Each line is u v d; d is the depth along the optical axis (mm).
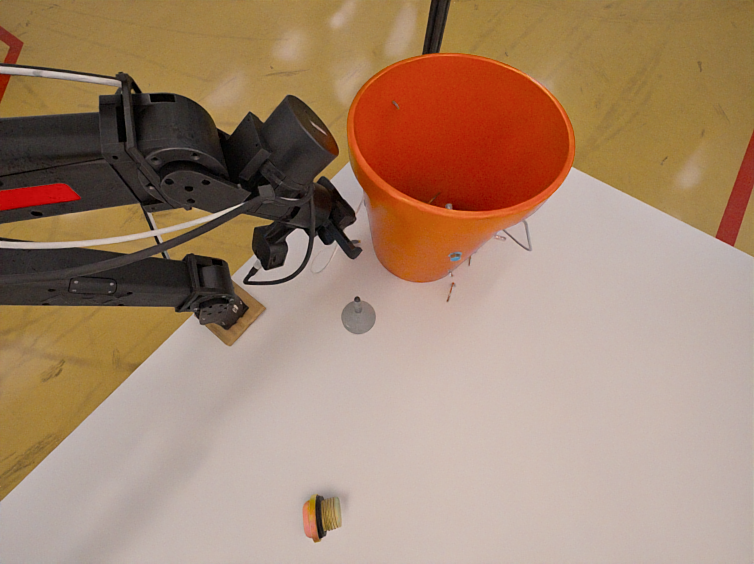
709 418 461
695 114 1710
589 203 618
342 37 2002
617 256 570
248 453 444
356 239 586
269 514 415
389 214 346
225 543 403
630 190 1501
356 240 573
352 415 464
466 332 514
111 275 309
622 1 2160
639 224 598
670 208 1458
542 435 452
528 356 498
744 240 1387
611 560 395
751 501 419
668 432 453
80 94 1790
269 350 503
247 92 1793
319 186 338
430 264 437
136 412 466
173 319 1248
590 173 1544
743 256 569
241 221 1436
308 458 441
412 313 527
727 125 1675
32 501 422
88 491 426
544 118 355
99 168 190
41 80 1840
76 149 184
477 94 404
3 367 1174
